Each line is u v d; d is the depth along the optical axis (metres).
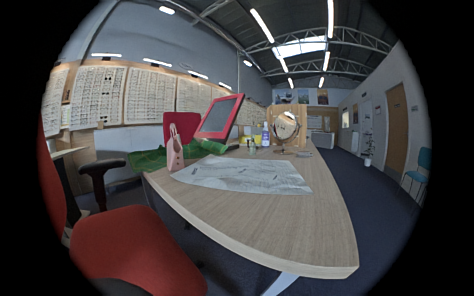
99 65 0.653
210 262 0.517
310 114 6.666
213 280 0.382
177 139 0.269
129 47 1.033
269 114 0.710
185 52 2.086
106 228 0.167
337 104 5.448
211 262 0.518
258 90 5.723
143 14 0.830
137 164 0.303
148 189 0.504
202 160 0.348
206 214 0.127
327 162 2.573
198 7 1.519
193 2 1.295
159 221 0.333
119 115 1.210
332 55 3.312
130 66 1.204
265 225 0.107
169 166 0.264
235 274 0.433
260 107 5.709
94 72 0.642
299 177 0.226
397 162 0.740
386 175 1.060
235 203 0.152
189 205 0.142
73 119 0.506
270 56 4.336
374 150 1.771
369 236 0.326
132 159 0.371
